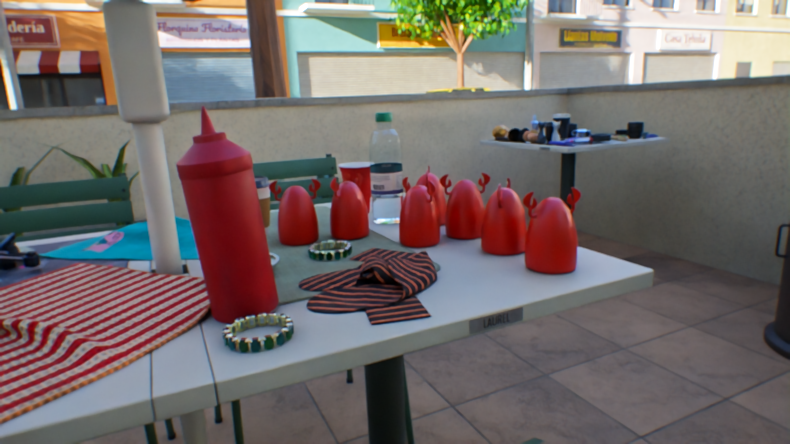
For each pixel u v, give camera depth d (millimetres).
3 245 838
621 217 3360
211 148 526
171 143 2597
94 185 1336
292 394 1768
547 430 1515
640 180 3187
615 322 2209
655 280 2678
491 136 3436
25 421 401
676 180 2963
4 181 2326
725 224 2737
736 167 2642
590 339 2066
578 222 3719
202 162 515
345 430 1559
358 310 590
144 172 716
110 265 804
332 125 2944
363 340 515
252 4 3815
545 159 3678
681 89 2857
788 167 2422
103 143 2467
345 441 1510
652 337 2058
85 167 2350
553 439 1474
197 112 2621
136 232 926
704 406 1593
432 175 965
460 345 2067
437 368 1897
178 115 2585
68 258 850
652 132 3062
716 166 2737
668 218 3045
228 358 490
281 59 4002
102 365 480
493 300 602
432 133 3237
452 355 1989
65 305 639
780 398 1615
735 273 2724
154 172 717
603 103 3364
